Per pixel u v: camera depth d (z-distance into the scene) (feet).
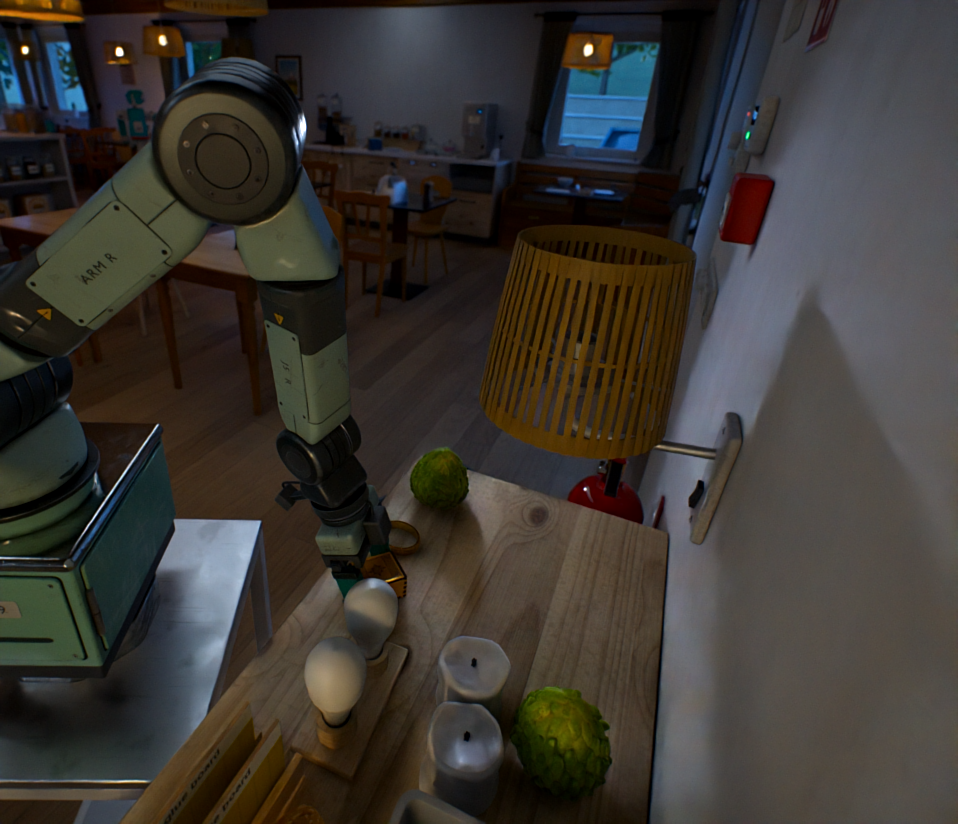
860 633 0.768
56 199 18.091
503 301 1.885
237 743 1.548
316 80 22.944
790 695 0.935
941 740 0.557
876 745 0.662
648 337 1.635
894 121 1.153
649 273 1.562
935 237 0.850
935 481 0.688
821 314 1.313
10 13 9.307
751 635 1.209
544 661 2.112
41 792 1.896
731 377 2.259
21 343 1.519
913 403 0.790
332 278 1.550
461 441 8.687
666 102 17.683
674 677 1.842
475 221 20.205
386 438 8.677
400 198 13.579
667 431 4.379
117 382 9.947
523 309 1.757
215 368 10.610
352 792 1.684
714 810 1.141
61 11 8.770
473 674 1.817
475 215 20.116
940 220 0.848
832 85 1.798
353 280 16.028
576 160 19.724
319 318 1.584
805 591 0.989
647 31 17.616
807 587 0.985
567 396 2.034
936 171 0.903
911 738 0.603
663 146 18.202
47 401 1.826
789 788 0.848
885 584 0.738
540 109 19.329
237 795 1.396
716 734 1.261
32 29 28.899
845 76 1.658
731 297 2.835
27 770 1.884
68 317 1.499
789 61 2.919
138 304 11.652
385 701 1.911
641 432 1.775
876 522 0.806
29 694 2.123
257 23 23.116
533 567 2.543
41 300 1.465
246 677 2.005
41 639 1.879
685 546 2.286
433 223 16.373
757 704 1.068
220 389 9.874
